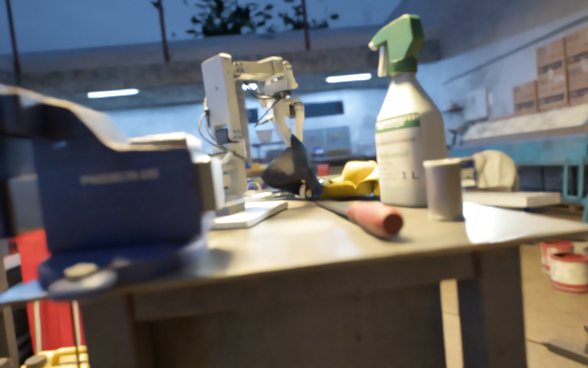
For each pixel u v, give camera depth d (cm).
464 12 610.3
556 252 193.8
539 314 163.6
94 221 28.6
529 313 165.5
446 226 33.9
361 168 60.1
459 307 35.8
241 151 55.1
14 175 30.2
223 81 53.2
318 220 44.3
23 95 25.7
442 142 45.5
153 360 33.9
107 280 23.7
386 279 31.3
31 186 29.0
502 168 325.0
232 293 30.5
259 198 75.5
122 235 28.8
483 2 558.3
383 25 988.2
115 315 29.6
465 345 35.4
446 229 32.7
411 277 31.5
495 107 556.5
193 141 31.3
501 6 519.6
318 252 29.2
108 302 29.6
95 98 826.4
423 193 44.9
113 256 26.2
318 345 36.7
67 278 22.9
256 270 26.2
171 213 28.9
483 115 584.0
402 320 37.1
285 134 68.4
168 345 35.6
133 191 28.6
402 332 37.2
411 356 37.4
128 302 29.7
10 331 128.6
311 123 995.8
